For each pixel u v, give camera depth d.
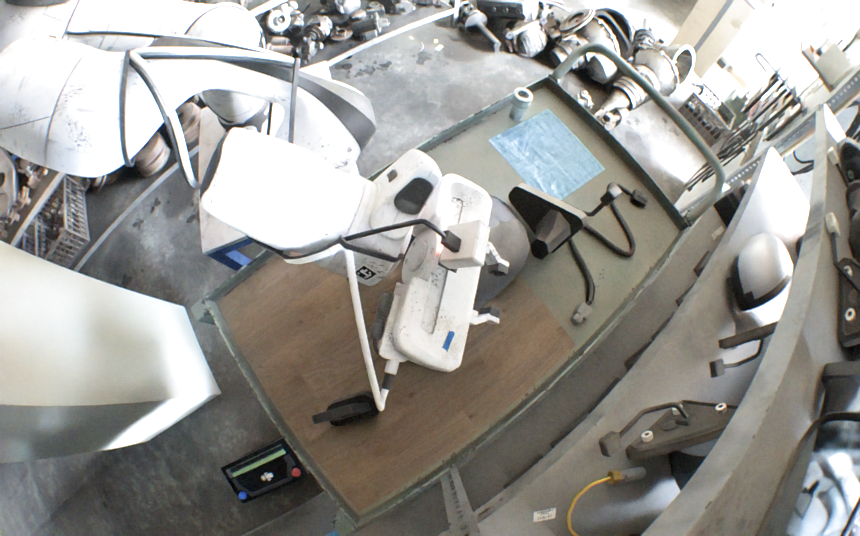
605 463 0.366
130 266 1.423
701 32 1.600
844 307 0.158
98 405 0.572
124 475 1.099
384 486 0.453
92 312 0.721
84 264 1.421
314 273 0.543
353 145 0.324
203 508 1.104
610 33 1.469
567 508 0.348
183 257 1.440
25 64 0.078
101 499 1.020
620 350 0.641
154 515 1.052
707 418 0.294
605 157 0.617
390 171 0.284
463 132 0.622
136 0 0.213
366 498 0.446
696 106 1.597
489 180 0.594
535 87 0.650
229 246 0.650
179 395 0.975
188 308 1.372
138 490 1.085
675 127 1.721
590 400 0.613
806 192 0.610
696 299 0.431
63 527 0.850
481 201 0.359
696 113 1.612
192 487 1.131
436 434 0.477
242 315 0.522
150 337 0.990
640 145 1.654
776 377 0.165
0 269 0.356
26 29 0.073
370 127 0.327
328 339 0.515
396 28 1.663
